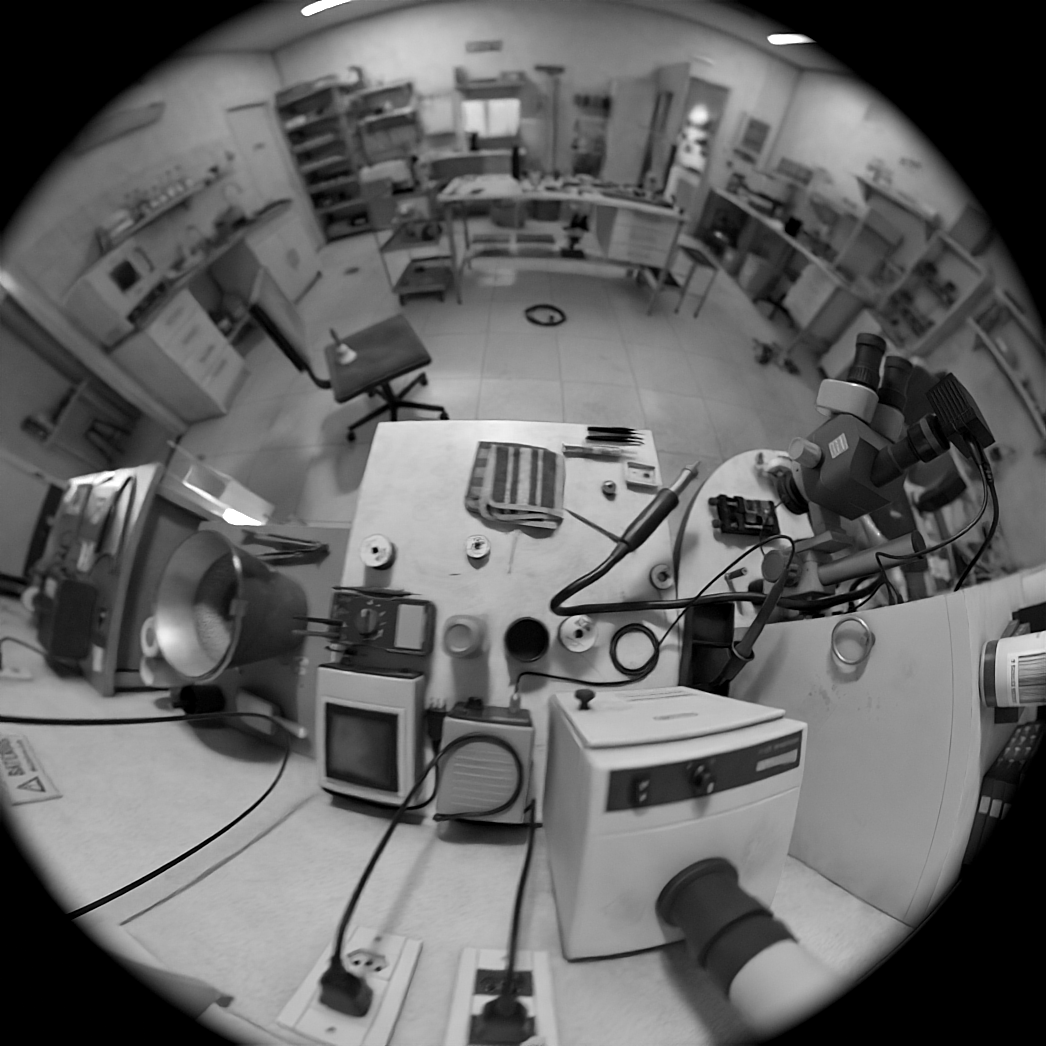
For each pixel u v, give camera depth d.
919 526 0.451
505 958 0.106
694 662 0.399
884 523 0.461
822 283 1.174
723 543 0.471
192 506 0.624
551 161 2.087
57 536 0.443
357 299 2.042
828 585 0.282
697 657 0.395
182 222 0.947
